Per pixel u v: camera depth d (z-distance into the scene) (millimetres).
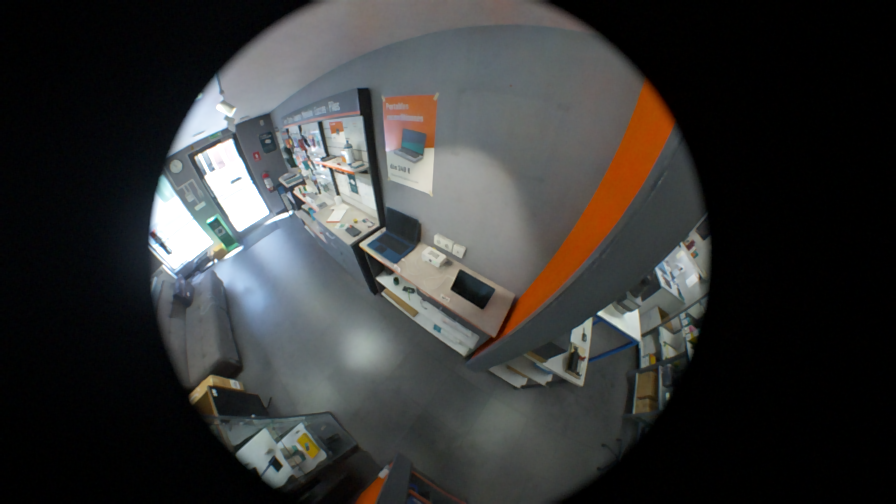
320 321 1713
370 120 914
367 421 1091
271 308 1730
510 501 572
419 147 865
